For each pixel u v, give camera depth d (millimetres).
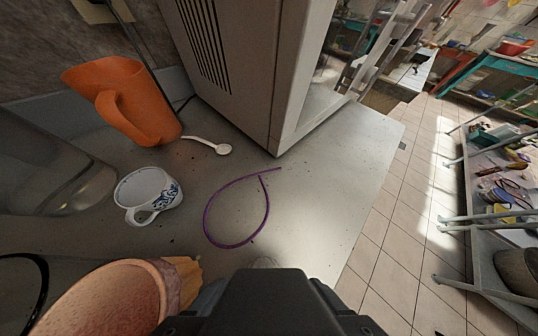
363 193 241
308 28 93
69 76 164
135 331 104
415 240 1034
